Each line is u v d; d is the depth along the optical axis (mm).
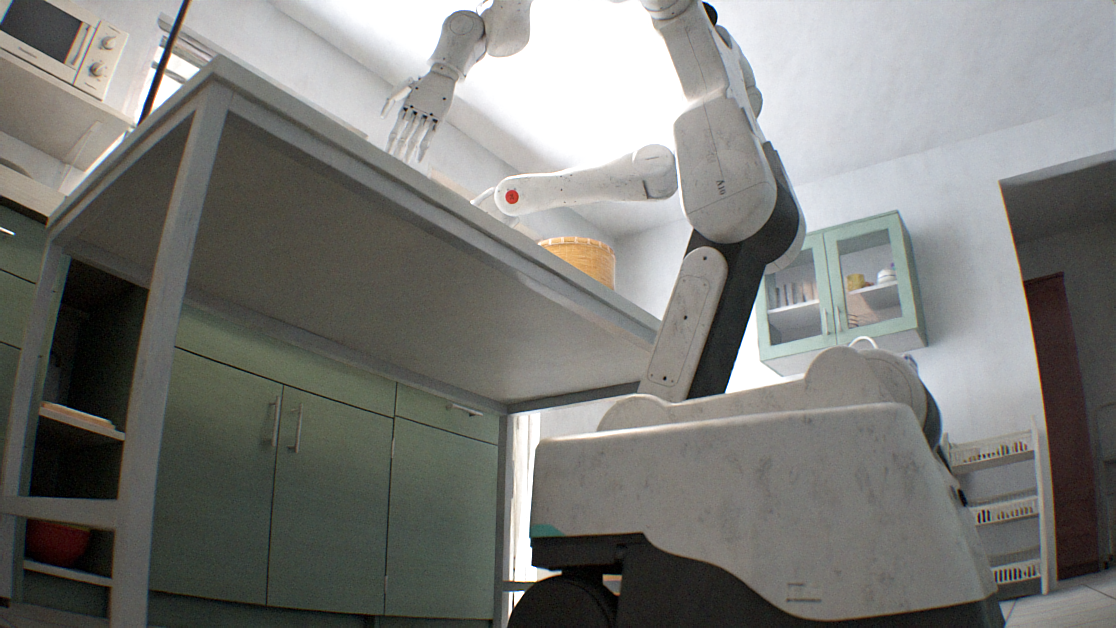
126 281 1723
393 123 3350
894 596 738
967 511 966
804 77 3256
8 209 1342
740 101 1328
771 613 773
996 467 3013
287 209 1273
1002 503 2677
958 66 3050
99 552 1478
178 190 875
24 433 1176
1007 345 3156
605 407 4299
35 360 1231
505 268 1405
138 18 2300
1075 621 1175
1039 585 2685
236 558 1663
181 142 1011
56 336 1891
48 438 1637
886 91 3289
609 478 960
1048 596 2258
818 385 971
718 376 1216
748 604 787
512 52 1375
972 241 3416
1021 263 4588
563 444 1013
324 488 1943
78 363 1893
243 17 2720
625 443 973
